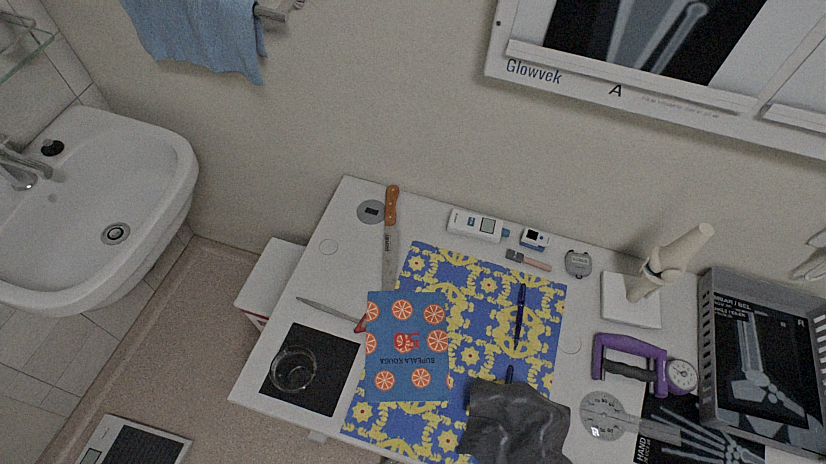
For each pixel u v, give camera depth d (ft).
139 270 3.458
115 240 3.766
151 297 5.673
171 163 3.946
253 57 2.879
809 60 2.017
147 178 4.065
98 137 3.756
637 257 3.790
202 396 5.361
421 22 2.658
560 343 3.354
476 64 2.774
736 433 3.055
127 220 3.869
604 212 3.477
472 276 3.589
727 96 2.208
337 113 3.475
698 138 2.729
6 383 4.081
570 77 2.434
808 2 1.847
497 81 2.826
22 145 3.622
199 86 3.699
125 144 3.904
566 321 3.446
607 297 3.503
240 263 6.275
